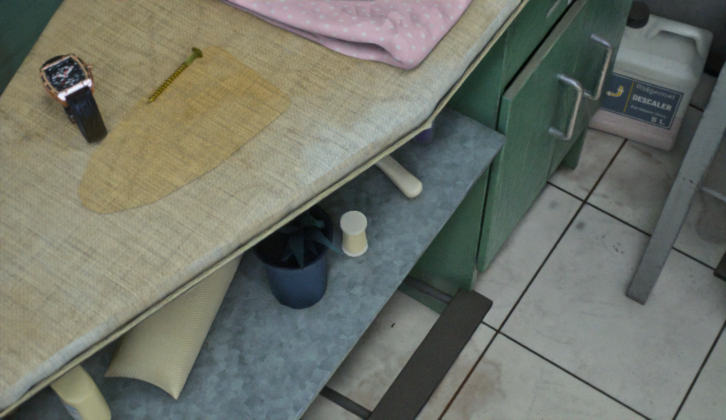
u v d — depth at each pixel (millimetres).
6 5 1174
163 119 923
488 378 1771
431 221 1226
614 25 1553
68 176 892
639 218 1947
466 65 978
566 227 1938
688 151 1476
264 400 1104
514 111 1279
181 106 931
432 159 1275
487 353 1797
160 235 858
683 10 2067
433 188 1252
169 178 888
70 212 872
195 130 916
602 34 1510
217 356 1132
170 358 1071
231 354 1134
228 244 864
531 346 1804
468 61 978
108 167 895
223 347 1138
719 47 2082
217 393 1109
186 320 1086
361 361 1790
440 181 1257
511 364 1785
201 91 941
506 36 1156
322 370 1123
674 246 1913
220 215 869
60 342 808
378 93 940
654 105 1934
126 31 982
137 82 948
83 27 986
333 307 1164
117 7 1000
